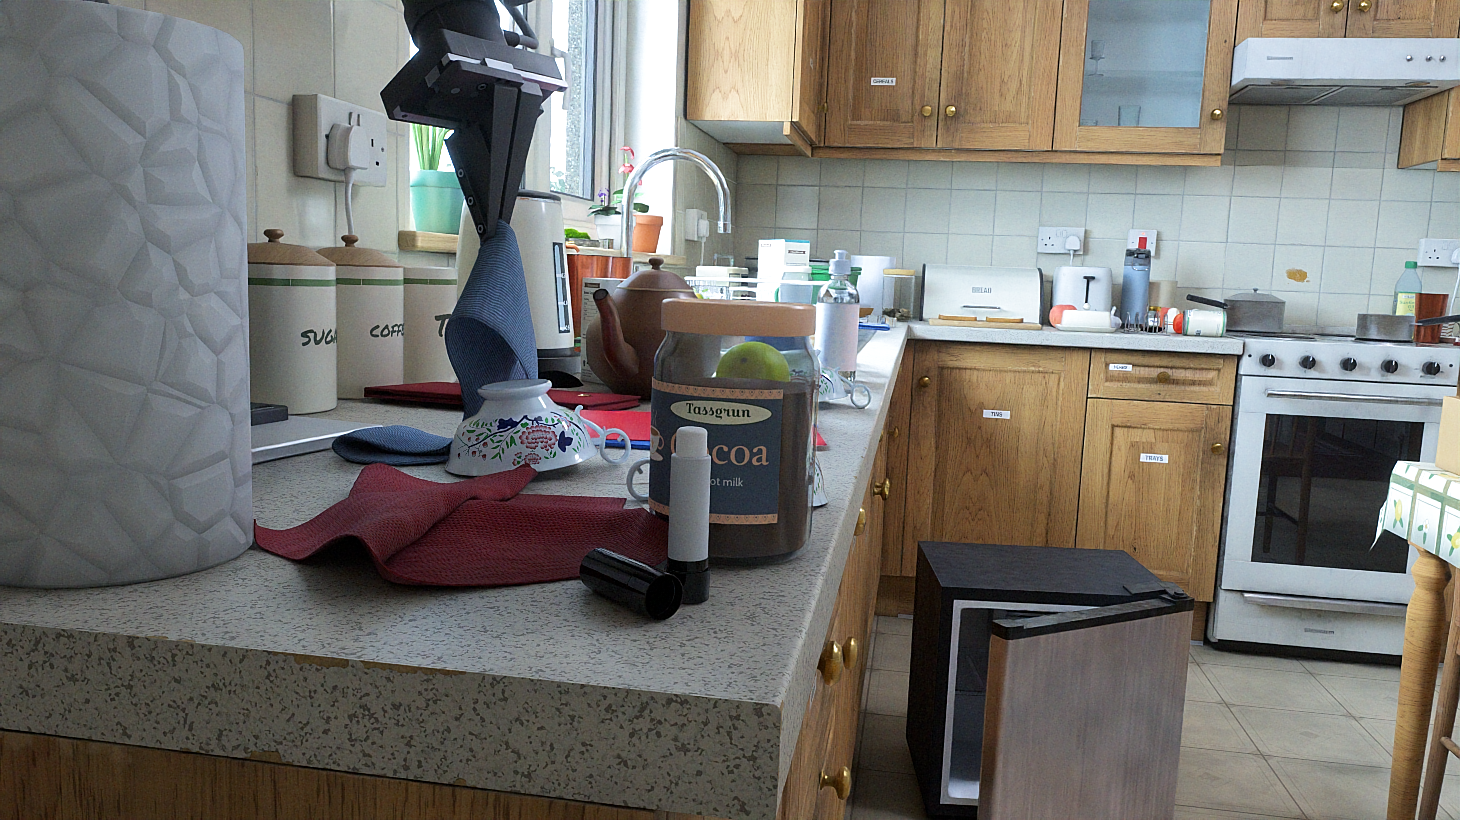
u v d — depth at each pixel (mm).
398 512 474
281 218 1129
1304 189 3471
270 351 887
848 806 2134
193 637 376
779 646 391
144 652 375
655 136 2863
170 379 433
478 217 718
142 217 418
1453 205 3403
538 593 442
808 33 2996
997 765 1798
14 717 388
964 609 2295
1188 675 2931
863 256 3448
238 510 473
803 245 2766
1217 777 2324
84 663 380
